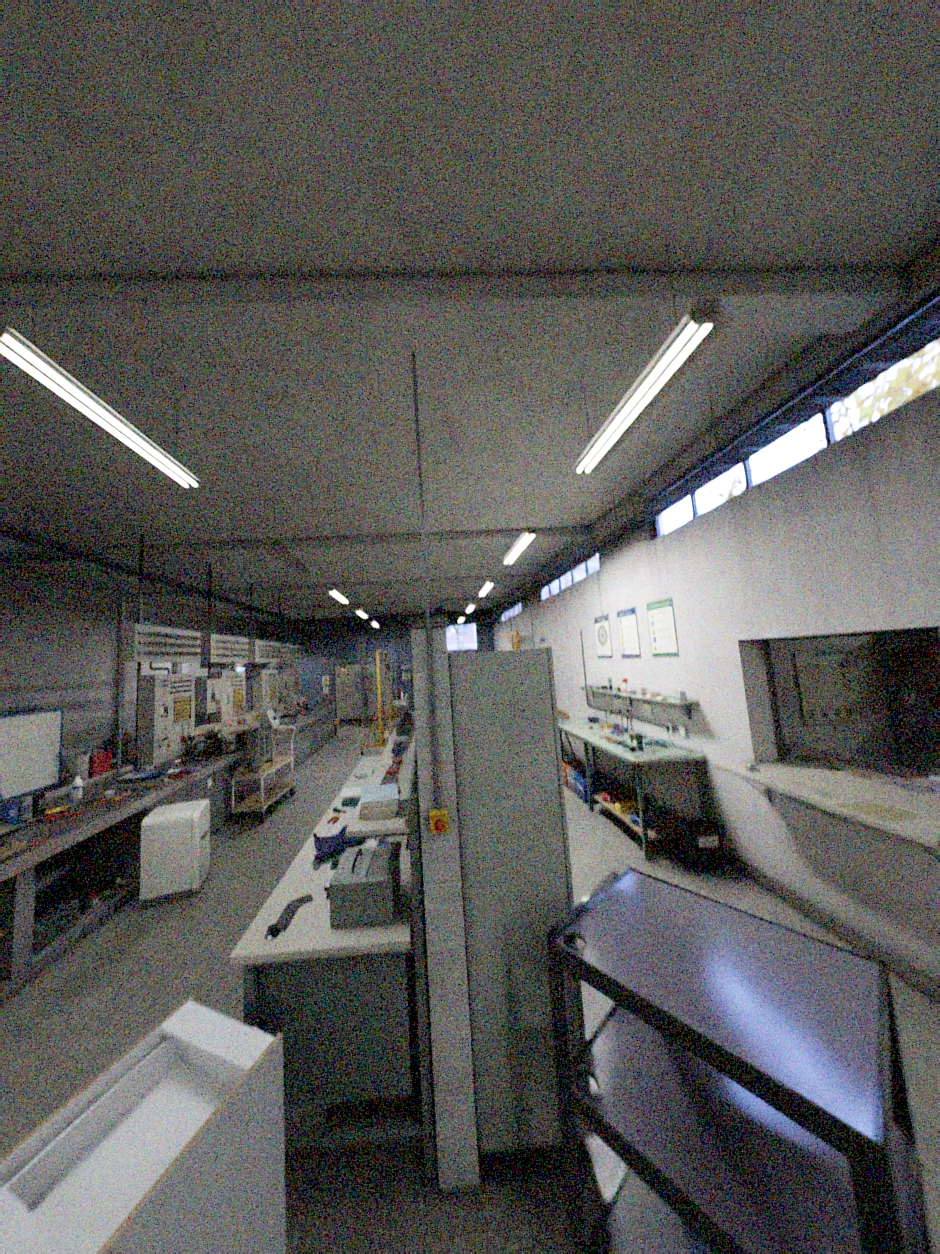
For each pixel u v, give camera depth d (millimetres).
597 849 3620
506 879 1483
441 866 1455
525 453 3435
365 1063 1447
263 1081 1146
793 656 3461
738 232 1698
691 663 3586
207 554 5336
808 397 2154
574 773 5074
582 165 1433
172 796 3822
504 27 1109
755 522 2824
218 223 1549
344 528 5022
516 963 1453
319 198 1487
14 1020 2134
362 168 1405
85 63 1130
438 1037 1394
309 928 1530
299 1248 1231
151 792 3475
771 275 1875
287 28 1089
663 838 3439
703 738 3482
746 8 1101
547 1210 1283
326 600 10226
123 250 1626
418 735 1502
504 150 1378
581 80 1221
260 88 1198
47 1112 1665
